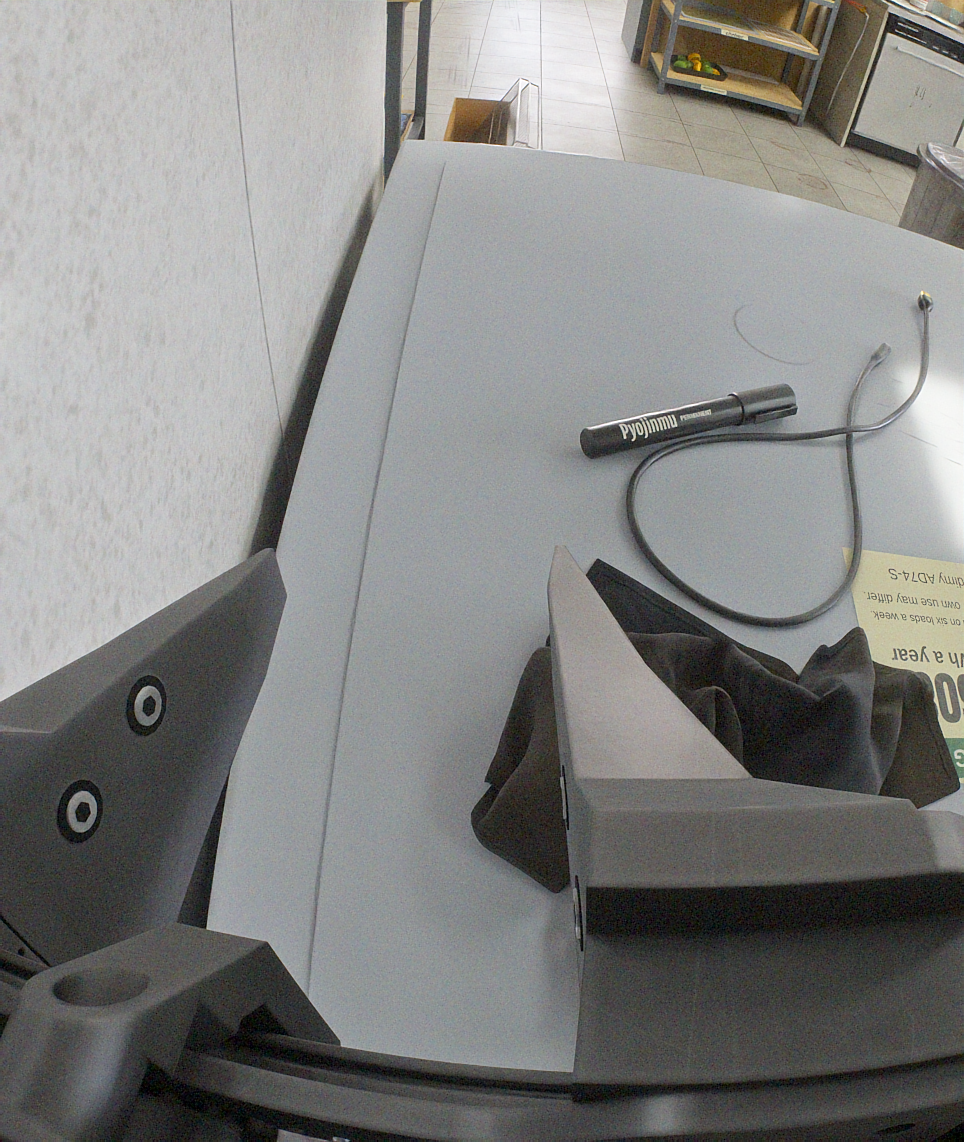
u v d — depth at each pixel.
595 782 0.063
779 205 0.602
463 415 0.408
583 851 0.060
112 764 0.088
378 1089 0.054
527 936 0.269
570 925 0.273
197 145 0.220
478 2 4.036
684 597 0.357
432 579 0.351
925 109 2.802
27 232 0.135
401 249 0.497
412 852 0.284
